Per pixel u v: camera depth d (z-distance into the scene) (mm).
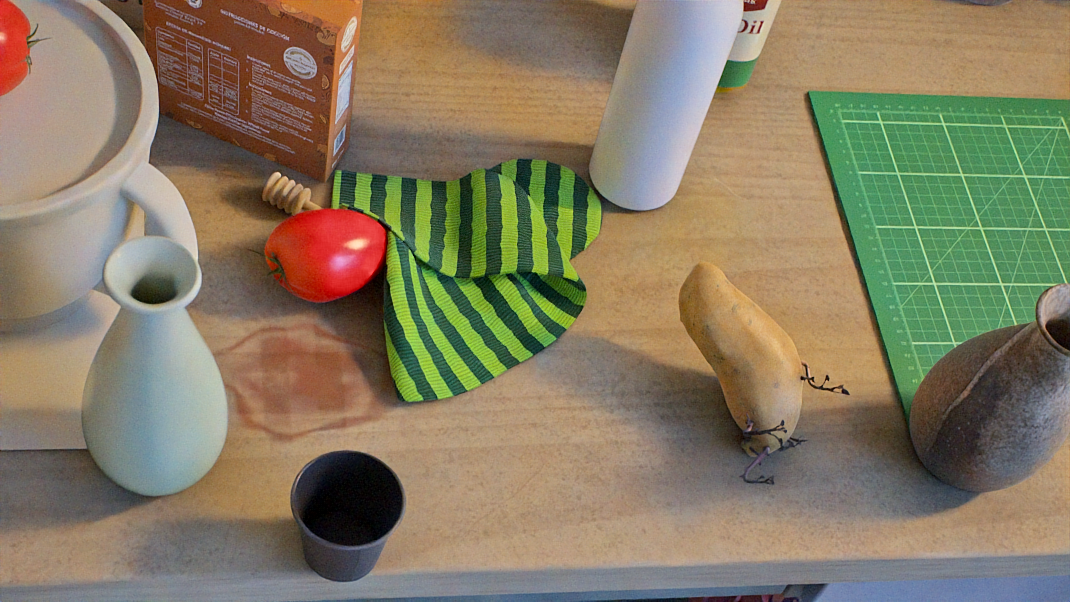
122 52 815
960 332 987
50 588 802
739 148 1050
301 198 939
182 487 807
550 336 932
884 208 1036
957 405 862
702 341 891
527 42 1073
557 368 924
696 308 883
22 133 774
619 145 955
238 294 916
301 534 798
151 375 732
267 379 886
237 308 910
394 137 1004
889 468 924
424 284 929
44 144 773
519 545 854
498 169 1000
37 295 814
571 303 946
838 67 1111
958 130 1090
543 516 866
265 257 902
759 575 890
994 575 929
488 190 961
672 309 963
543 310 942
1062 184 1077
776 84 1091
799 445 922
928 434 888
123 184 782
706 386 935
